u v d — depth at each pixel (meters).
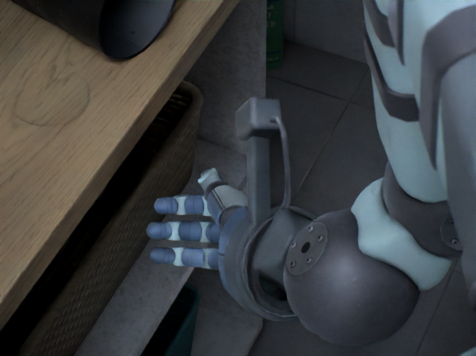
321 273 0.584
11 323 1.305
